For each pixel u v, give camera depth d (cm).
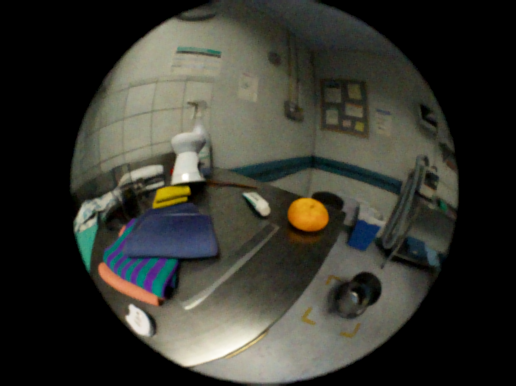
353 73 75.1
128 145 27.1
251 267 13.1
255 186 35.5
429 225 43.4
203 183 37.0
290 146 112.5
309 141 139.1
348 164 124.2
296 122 109.3
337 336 28.7
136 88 18.0
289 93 89.7
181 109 40.8
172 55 20.8
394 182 85.9
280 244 16.9
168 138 41.6
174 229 14.9
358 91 83.1
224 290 9.8
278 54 63.4
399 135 68.0
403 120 56.5
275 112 85.7
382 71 43.9
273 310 8.0
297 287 10.5
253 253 14.8
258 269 12.9
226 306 8.0
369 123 91.8
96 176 14.8
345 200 138.5
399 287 38.8
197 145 29.8
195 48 26.3
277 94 80.6
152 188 30.1
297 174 137.2
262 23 34.0
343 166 129.1
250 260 14.1
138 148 31.8
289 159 113.3
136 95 20.1
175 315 5.1
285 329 45.7
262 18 29.0
